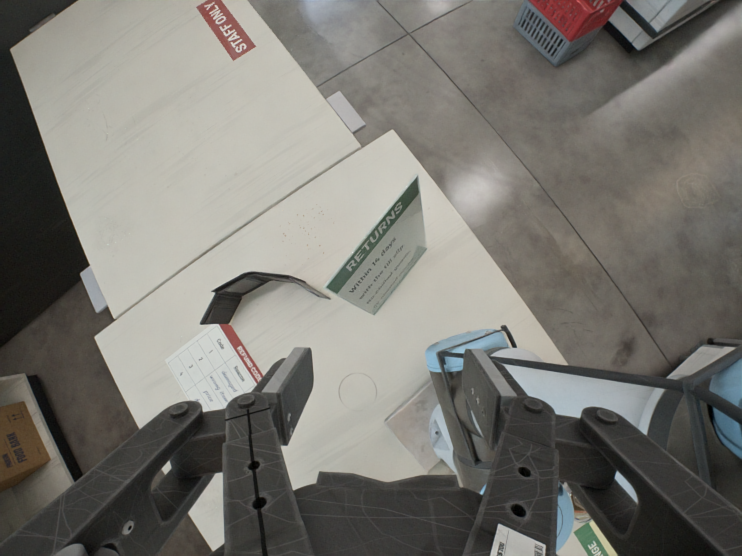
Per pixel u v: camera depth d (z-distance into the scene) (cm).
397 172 49.6
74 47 56.9
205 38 55.1
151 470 5.6
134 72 54.9
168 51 55.1
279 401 8.6
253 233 49.2
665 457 5.4
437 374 27.3
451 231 47.9
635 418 11.3
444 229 48.0
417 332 46.2
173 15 56.4
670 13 120.4
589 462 6.6
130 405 46.4
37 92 55.9
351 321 46.8
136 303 49.1
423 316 46.4
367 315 46.8
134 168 51.9
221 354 46.8
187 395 46.2
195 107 52.9
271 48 53.9
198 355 46.9
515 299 46.2
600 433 6.3
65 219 108.6
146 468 5.5
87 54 56.4
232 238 49.3
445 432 37.5
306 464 44.3
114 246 50.1
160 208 50.6
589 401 14.1
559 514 22.2
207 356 46.9
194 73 54.0
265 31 54.5
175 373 46.7
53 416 136.8
